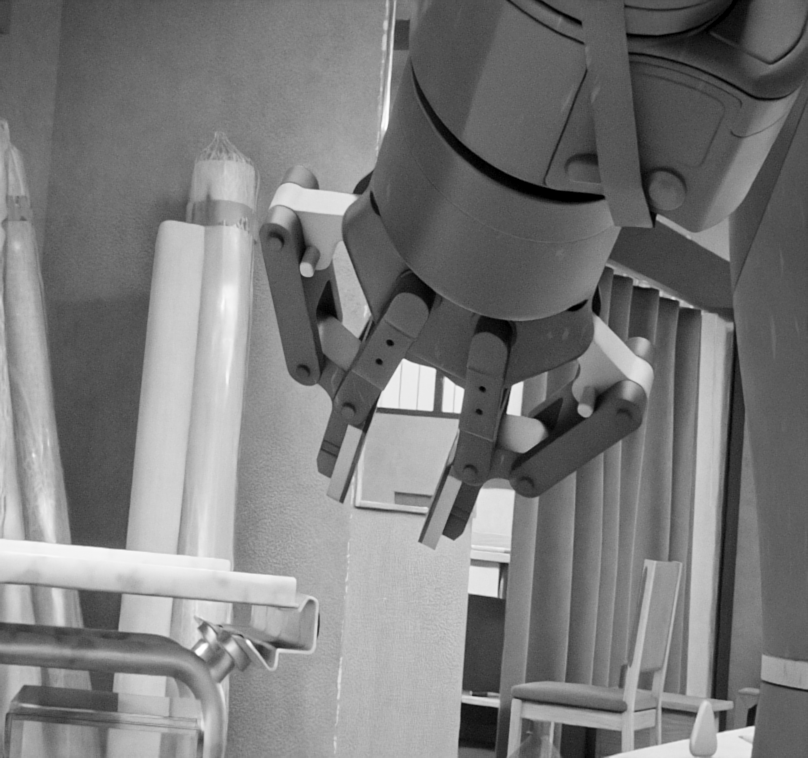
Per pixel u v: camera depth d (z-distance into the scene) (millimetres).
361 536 4483
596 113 537
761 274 1041
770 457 1066
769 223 1025
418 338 651
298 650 1808
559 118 543
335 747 4413
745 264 1052
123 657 1849
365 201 627
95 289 4753
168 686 4262
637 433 9348
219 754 1871
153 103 4723
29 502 4435
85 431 4736
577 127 545
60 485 4465
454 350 649
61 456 4758
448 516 704
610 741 8580
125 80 4760
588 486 8704
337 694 4417
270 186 4578
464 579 5030
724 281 9362
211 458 4352
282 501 4507
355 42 4514
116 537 4679
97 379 4732
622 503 9317
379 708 4608
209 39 4672
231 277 4437
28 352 4484
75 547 2074
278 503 4511
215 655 1879
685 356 9995
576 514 8705
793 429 1048
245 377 4569
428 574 4827
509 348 633
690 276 9306
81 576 1743
